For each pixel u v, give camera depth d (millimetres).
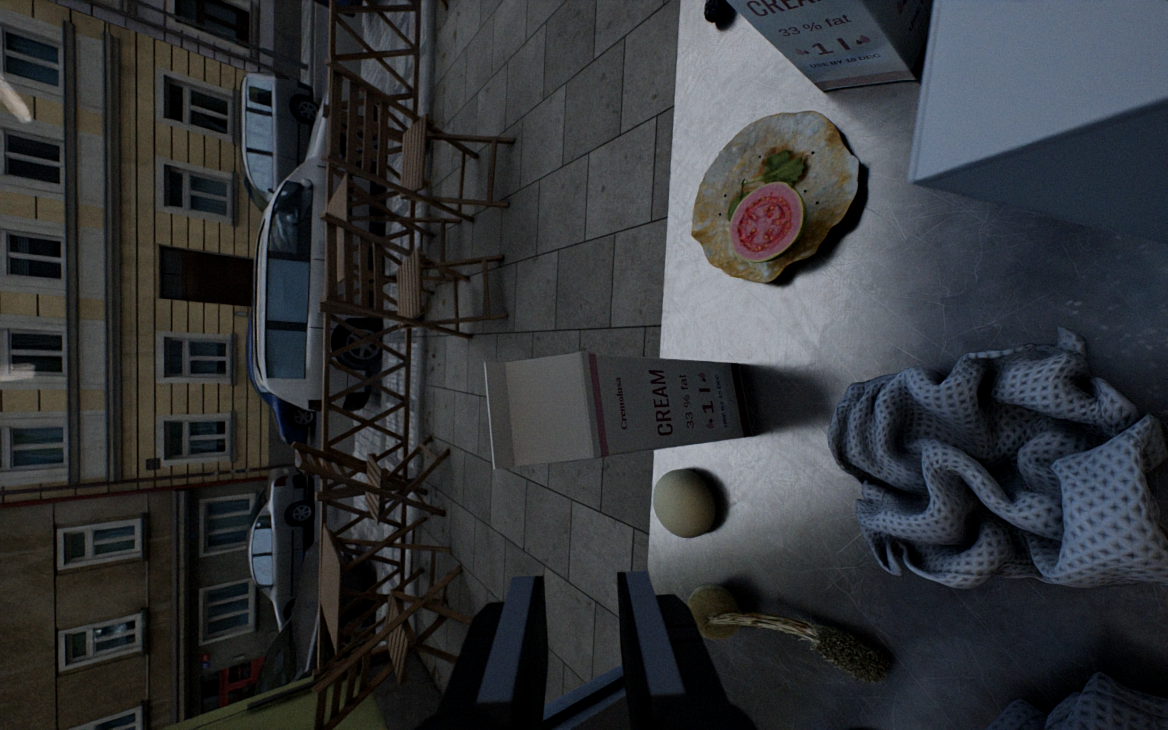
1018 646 254
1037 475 229
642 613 81
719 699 59
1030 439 243
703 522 400
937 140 55
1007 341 258
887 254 306
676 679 65
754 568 382
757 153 377
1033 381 228
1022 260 253
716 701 59
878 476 287
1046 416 241
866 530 310
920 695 289
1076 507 198
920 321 291
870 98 314
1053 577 210
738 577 394
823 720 337
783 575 362
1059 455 226
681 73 448
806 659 347
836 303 331
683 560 442
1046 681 245
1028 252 251
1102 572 195
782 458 363
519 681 66
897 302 301
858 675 300
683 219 445
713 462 415
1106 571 194
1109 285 228
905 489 281
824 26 260
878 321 310
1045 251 246
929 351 287
